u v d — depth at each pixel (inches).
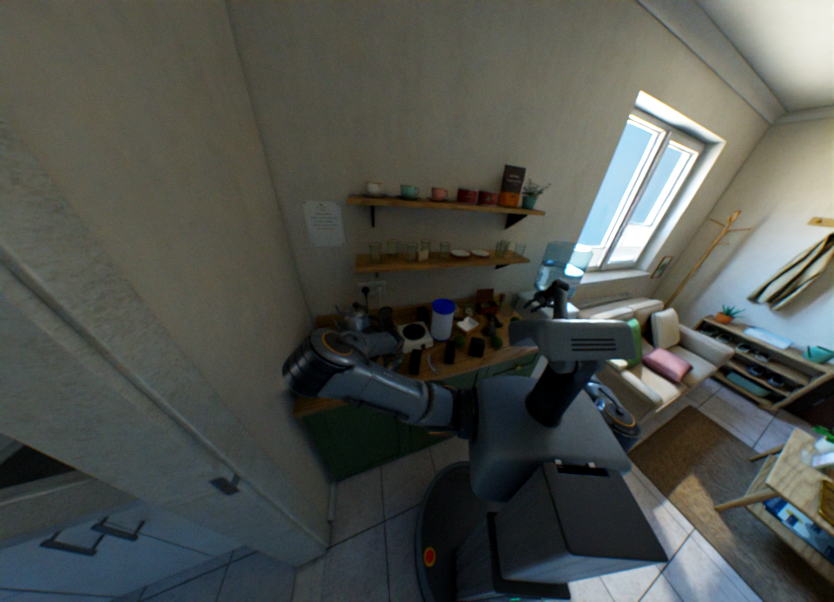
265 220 25.14
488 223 44.38
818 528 36.53
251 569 31.35
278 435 23.46
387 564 33.44
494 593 15.36
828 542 34.88
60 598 21.85
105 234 9.36
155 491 13.18
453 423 16.71
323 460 38.33
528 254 53.72
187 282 13.64
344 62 24.56
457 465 40.04
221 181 17.69
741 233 75.12
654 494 44.99
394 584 31.65
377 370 14.29
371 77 26.17
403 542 35.84
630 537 9.07
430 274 45.41
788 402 67.89
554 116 37.81
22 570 17.89
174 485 13.54
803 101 56.25
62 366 8.00
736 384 73.55
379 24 23.99
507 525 14.87
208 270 15.57
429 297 48.54
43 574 19.10
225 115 18.66
